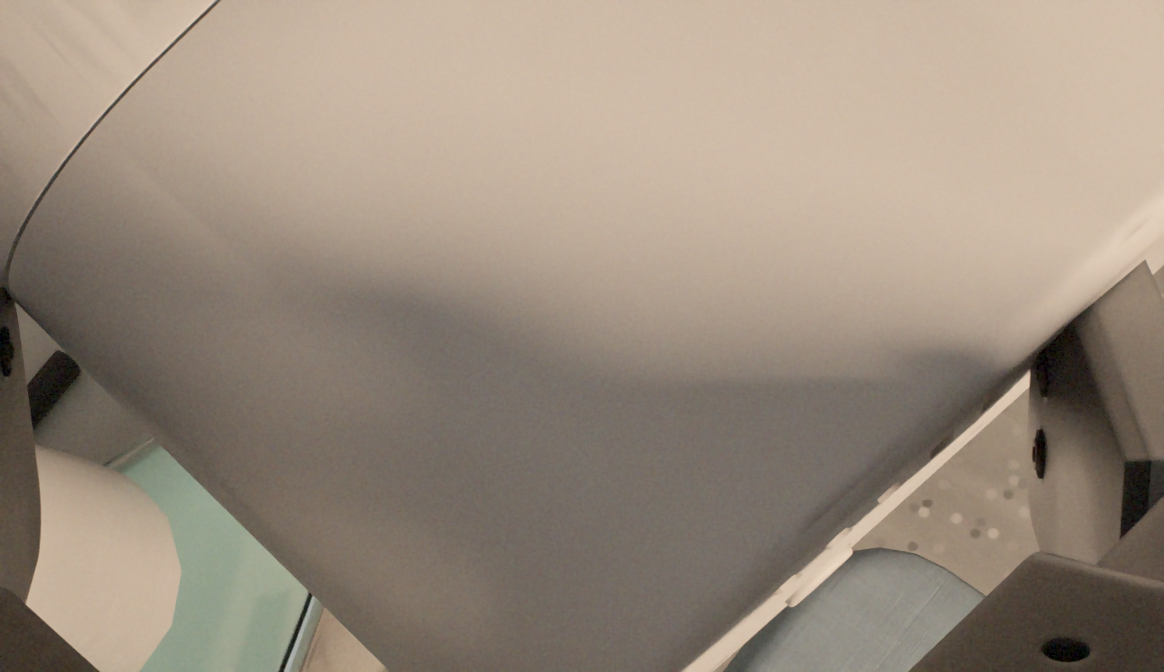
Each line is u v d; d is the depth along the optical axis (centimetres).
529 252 20.1
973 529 142.2
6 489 21.9
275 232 20.3
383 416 20.4
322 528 21.1
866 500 20.2
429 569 20.7
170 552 47.2
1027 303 19.8
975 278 19.8
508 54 20.0
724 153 19.9
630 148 20.0
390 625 21.3
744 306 20.0
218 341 20.7
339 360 20.4
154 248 20.6
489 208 20.1
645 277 20.0
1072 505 21.0
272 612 51.3
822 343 19.9
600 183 20.0
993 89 19.7
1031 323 19.8
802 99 19.8
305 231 20.2
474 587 20.6
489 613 20.6
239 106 20.2
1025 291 19.8
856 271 19.9
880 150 19.8
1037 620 16.1
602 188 20.0
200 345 20.8
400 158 20.1
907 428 19.9
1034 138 19.7
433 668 21.3
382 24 20.1
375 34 20.1
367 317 20.2
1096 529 20.1
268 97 20.2
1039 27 19.7
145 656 47.3
